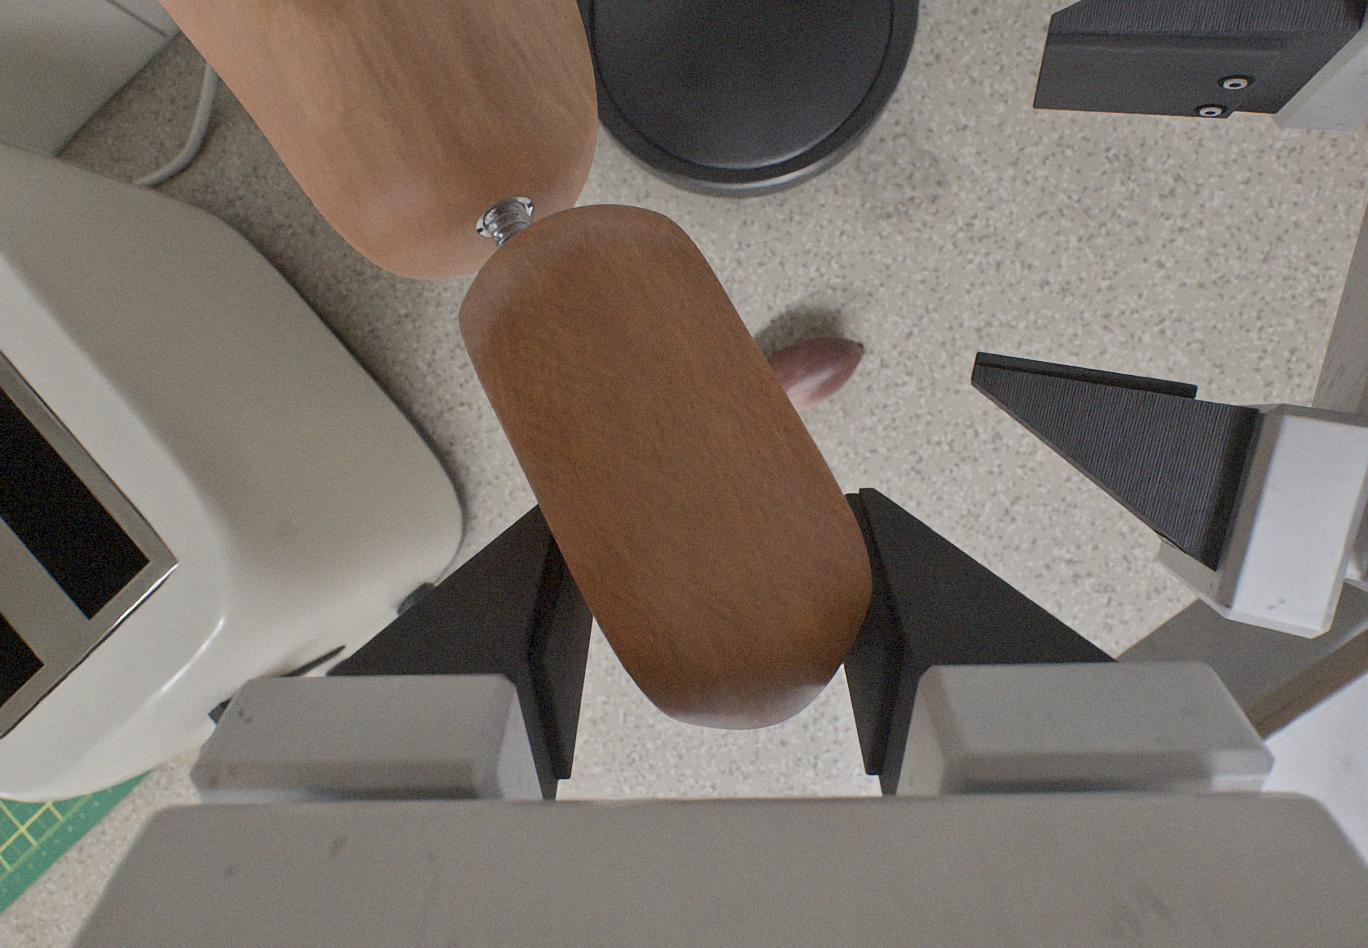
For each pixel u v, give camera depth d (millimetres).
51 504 295
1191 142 403
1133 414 103
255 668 300
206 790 67
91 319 278
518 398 88
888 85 396
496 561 95
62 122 457
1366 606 1051
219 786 67
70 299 277
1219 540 99
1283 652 970
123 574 298
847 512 83
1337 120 114
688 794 450
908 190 419
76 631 272
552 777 95
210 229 410
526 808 56
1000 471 422
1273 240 402
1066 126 409
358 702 72
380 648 83
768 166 410
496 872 52
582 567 83
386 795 67
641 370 84
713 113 411
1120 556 418
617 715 452
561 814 55
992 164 414
